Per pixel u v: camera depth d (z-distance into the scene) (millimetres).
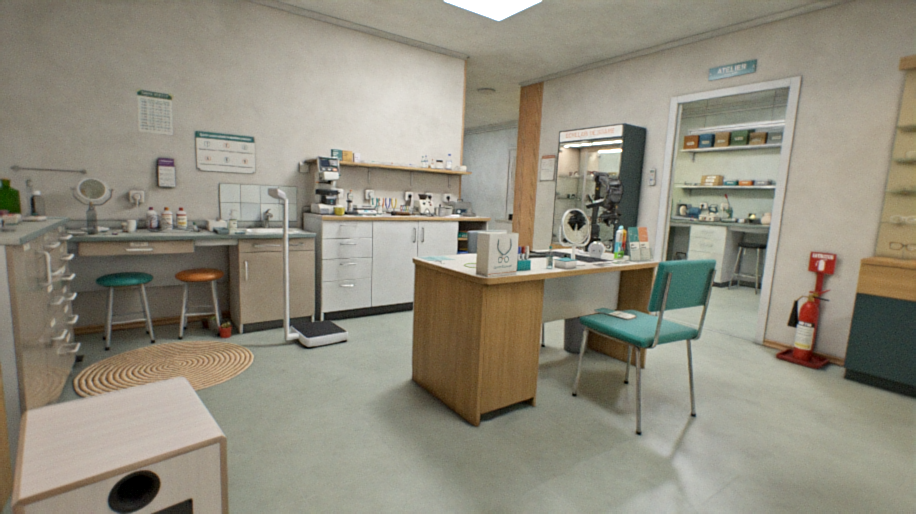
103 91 2984
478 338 2020
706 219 6143
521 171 5723
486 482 1670
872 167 2940
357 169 4114
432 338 2359
